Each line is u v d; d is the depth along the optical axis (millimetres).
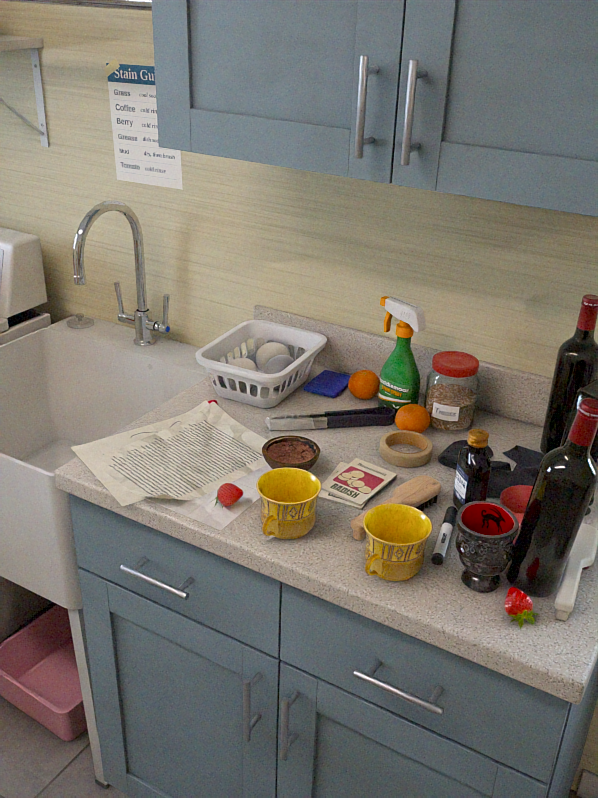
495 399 1619
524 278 1515
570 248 1451
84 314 2156
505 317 1564
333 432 1553
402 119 1179
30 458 2100
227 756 1537
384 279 1664
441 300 1618
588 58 1034
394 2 1121
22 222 2139
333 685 1300
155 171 1851
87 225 1718
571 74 1051
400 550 1143
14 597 2272
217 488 1376
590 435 1038
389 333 1708
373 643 1211
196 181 1806
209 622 1392
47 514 1538
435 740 1225
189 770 1624
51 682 2178
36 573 1659
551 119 1085
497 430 1578
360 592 1160
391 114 1185
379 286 1676
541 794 1159
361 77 1140
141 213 1922
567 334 1515
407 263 1624
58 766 1957
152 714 1612
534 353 1562
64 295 2167
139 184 1891
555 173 1101
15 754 1983
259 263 1806
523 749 1143
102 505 1379
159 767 1678
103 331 2049
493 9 1068
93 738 1846
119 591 1491
